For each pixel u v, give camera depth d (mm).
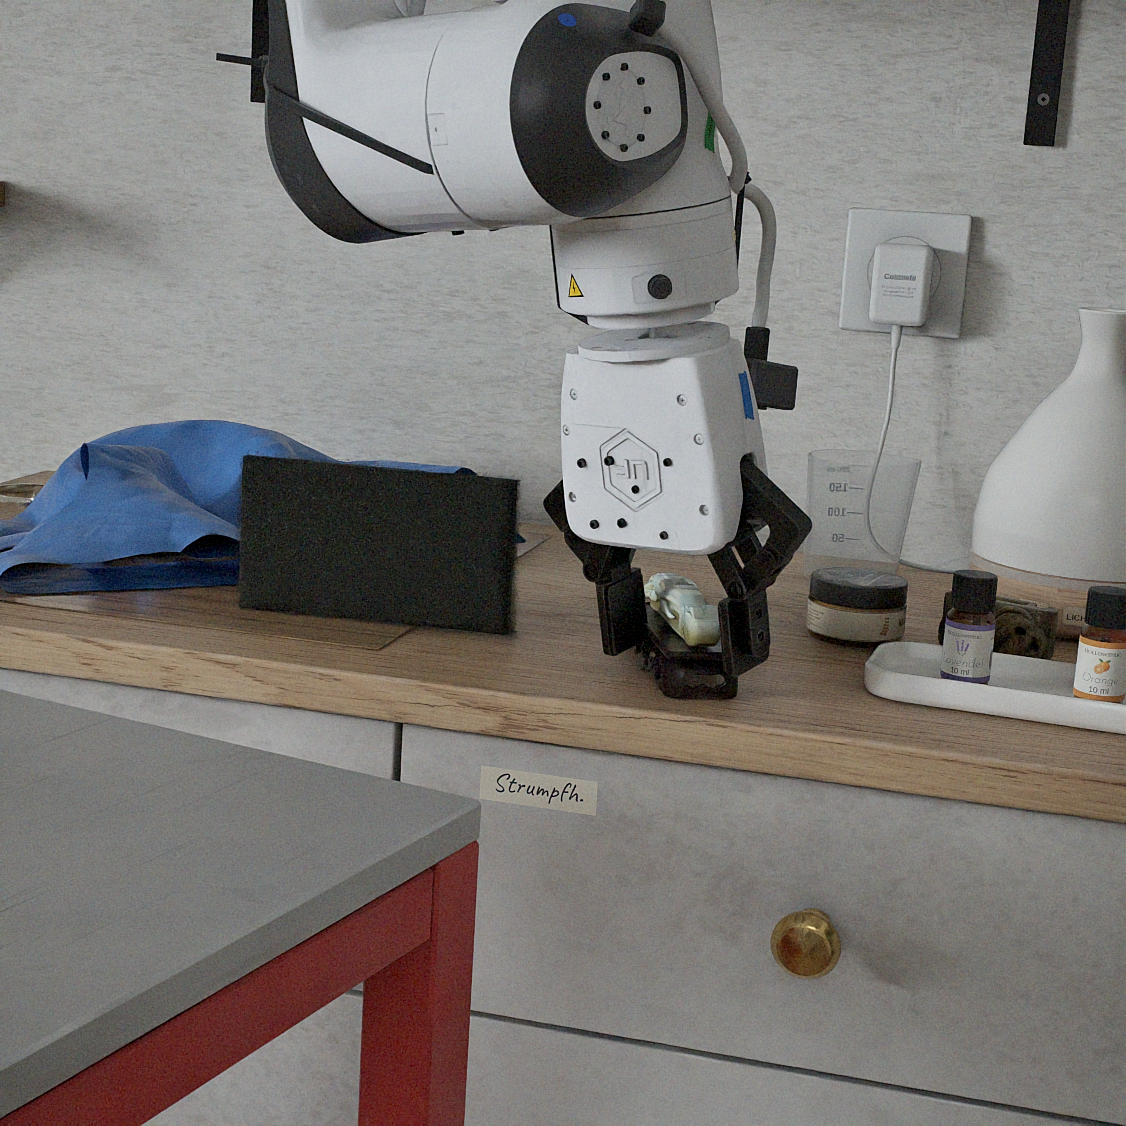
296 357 1440
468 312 1398
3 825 658
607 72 793
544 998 990
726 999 964
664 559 1293
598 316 912
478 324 1398
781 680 1004
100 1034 526
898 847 926
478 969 997
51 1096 514
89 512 1141
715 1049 970
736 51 1313
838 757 912
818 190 1316
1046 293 1290
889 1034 945
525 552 1283
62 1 1436
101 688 1025
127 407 1485
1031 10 1259
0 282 1494
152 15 1420
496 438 1411
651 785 953
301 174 852
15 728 764
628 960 974
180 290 1455
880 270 1280
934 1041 939
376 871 649
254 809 688
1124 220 1268
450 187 815
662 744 934
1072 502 1108
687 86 864
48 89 1453
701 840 951
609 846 965
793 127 1313
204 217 1439
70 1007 525
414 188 826
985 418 1315
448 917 702
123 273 1465
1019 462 1137
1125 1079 918
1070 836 903
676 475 913
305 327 1434
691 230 880
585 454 947
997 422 1314
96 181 1456
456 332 1404
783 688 989
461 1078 731
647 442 918
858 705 966
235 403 1460
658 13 798
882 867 930
